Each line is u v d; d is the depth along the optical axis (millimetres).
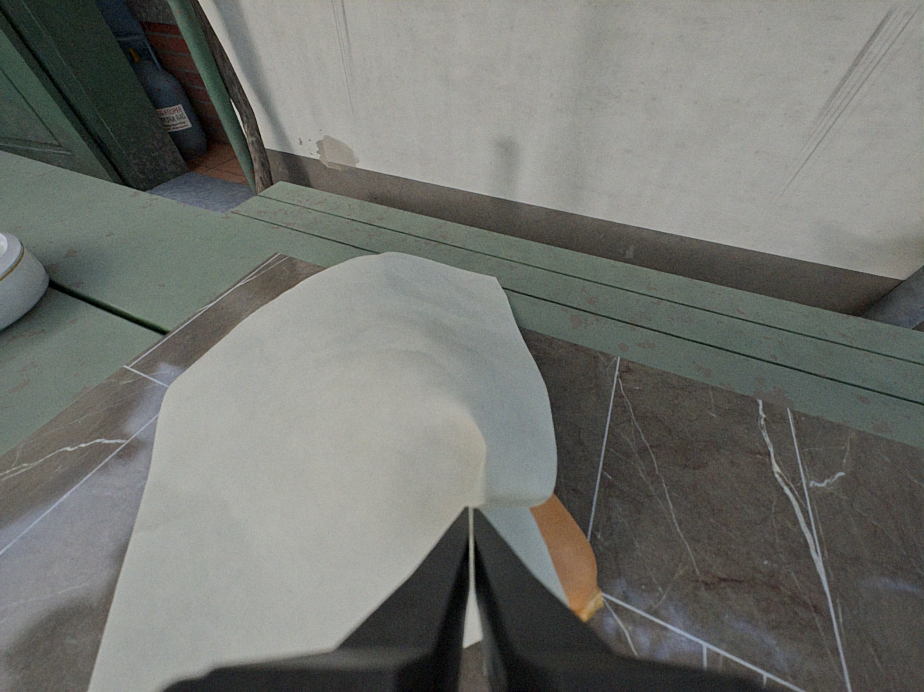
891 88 651
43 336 237
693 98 762
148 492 169
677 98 772
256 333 197
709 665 132
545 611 66
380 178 1220
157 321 246
